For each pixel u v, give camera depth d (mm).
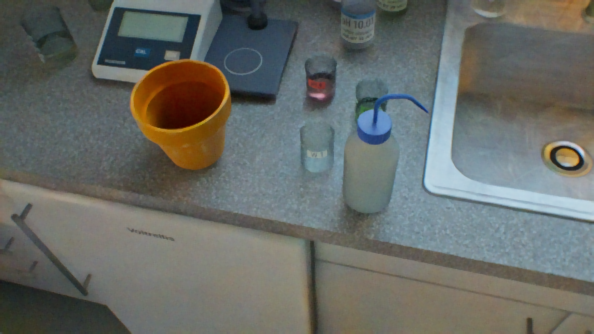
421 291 933
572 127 1057
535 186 981
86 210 917
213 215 811
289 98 917
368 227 759
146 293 1206
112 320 1650
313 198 794
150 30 957
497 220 753
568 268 705
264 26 997
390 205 778
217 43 982
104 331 1631
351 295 1024
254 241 848
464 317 975
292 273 911
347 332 1196
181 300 1183
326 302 1085
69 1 1119
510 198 771
